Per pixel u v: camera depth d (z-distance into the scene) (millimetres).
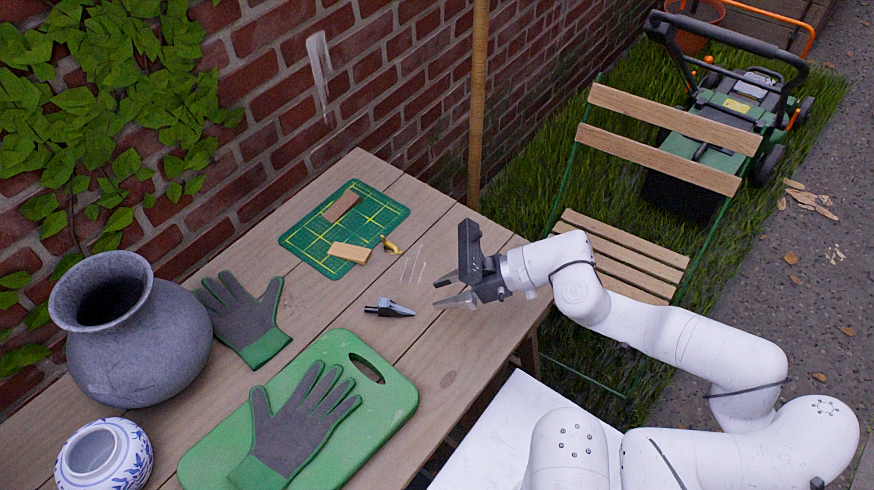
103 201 1056
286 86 1275
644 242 1593
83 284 923
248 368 1063
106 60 936
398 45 1512
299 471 919
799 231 2213
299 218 1286
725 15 2944
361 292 1162
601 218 2265
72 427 1002
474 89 1467
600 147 1482
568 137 2507
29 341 1078
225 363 1070
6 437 994
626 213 2278
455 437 1754
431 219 1275
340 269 1194
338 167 1383
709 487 703
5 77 837
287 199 1454
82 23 884
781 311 1999
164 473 950
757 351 812
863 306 2004
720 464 702
